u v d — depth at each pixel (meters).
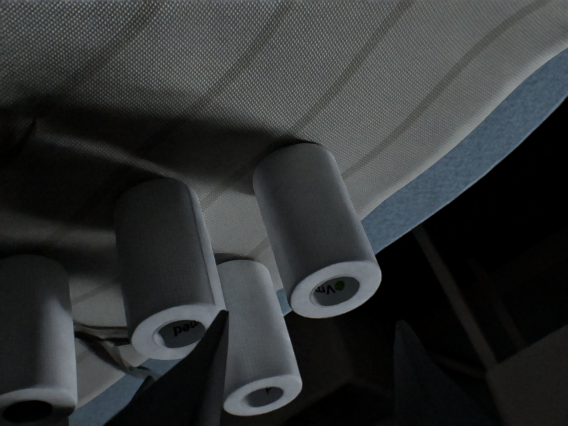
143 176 0.330
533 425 1.410
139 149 0.316
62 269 0.358
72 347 0.335
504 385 1.485
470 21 0.309
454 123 0.356
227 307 0.374
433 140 0.362
